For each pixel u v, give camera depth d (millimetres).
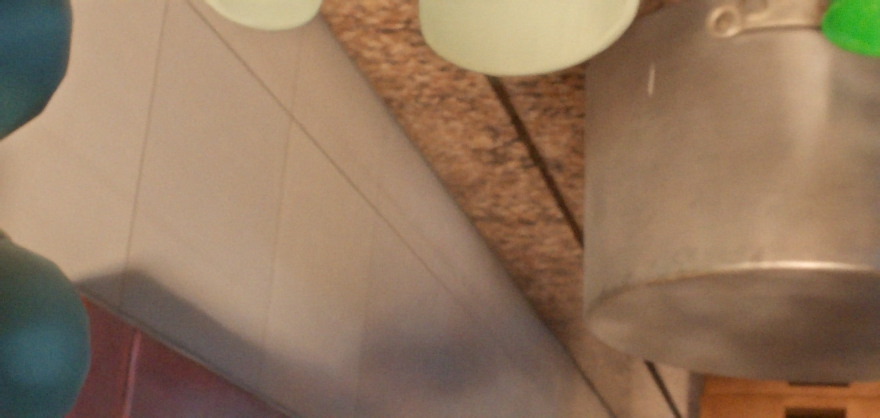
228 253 923
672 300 957
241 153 945
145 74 817
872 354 1043
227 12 264
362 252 1176
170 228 845
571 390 2039
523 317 1748
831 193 881
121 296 787
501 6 284
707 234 903
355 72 1165
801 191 885
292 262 1028
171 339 844
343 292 1131
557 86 1163
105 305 770
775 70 913
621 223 963
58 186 726
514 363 1698
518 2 282
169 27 847
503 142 1287
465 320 1486
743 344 1049
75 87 743
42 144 712
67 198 734
